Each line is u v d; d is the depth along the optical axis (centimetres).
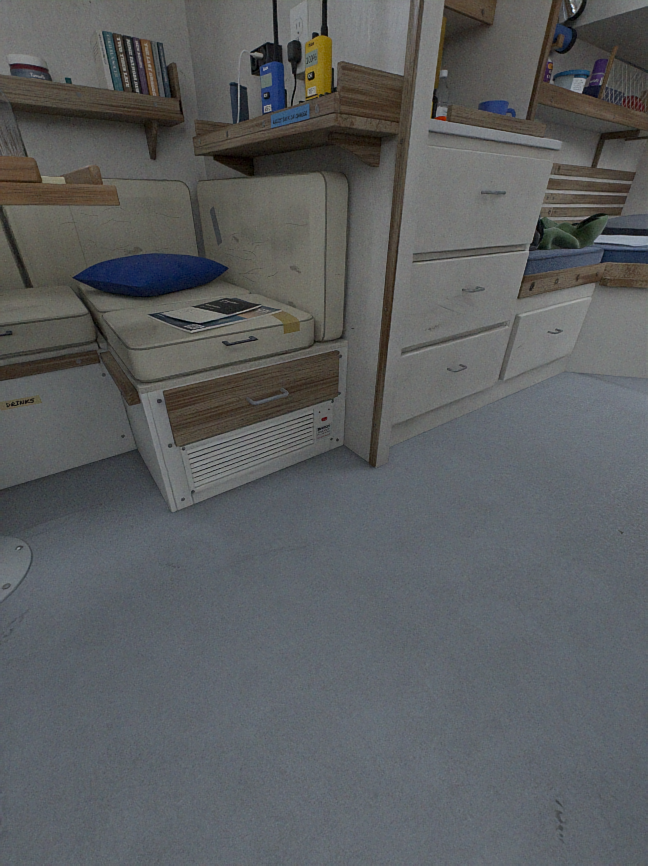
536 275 133.0
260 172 121.7
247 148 100.5
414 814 51.5
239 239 127.1
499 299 125.1
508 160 100.0
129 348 79.5
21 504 102.7
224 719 60.7
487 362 138.0
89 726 59.8
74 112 118.0
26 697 63.1
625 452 127.0
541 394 164.7
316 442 119.7
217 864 47.5
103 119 128.1
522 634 73.1
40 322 96.8
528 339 148.4
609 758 56.9
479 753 57.3
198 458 97.4
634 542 93.3
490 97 120.4
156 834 49.7
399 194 80.6
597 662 68.8
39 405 104.3
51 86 109.1
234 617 75.6
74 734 58.8
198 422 91.6
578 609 77.8
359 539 93.3
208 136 107.6
